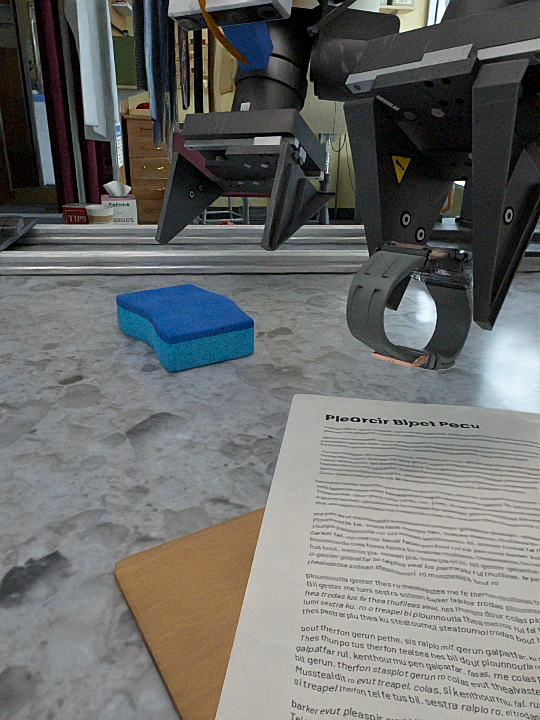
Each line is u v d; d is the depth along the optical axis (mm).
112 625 195
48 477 270
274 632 189
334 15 437
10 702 169
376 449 293
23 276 570
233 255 590
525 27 213
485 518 245
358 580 210
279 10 398
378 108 261
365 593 205
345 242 739
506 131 216
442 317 310
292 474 272
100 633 192
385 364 398
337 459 284
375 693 170
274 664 178
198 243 718
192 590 205
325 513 245
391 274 238
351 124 272
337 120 2230
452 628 192
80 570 218
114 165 3800
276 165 449
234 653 182
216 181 509
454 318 305
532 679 175
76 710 168
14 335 429
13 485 264
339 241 737
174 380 367
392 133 270
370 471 274
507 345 436
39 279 562
